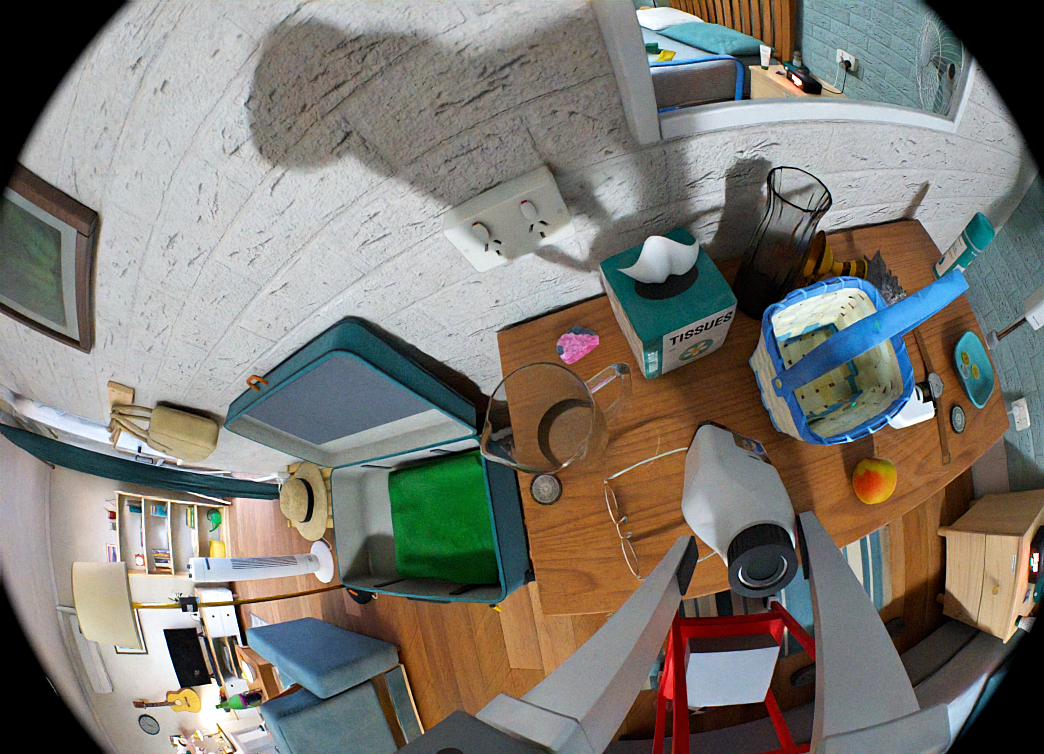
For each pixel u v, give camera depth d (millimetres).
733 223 334
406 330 475
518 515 698
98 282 142
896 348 185
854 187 234
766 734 423
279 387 425
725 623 663
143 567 1289
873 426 183
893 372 195
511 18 117
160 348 313
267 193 197
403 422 694
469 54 141
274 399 534
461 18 112
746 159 235
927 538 481
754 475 123
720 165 248
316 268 307
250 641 960
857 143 167
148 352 306
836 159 202
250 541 2098
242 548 2159
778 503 102
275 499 2008
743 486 112
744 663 523
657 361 338
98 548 842
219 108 102
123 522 1256
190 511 2028
